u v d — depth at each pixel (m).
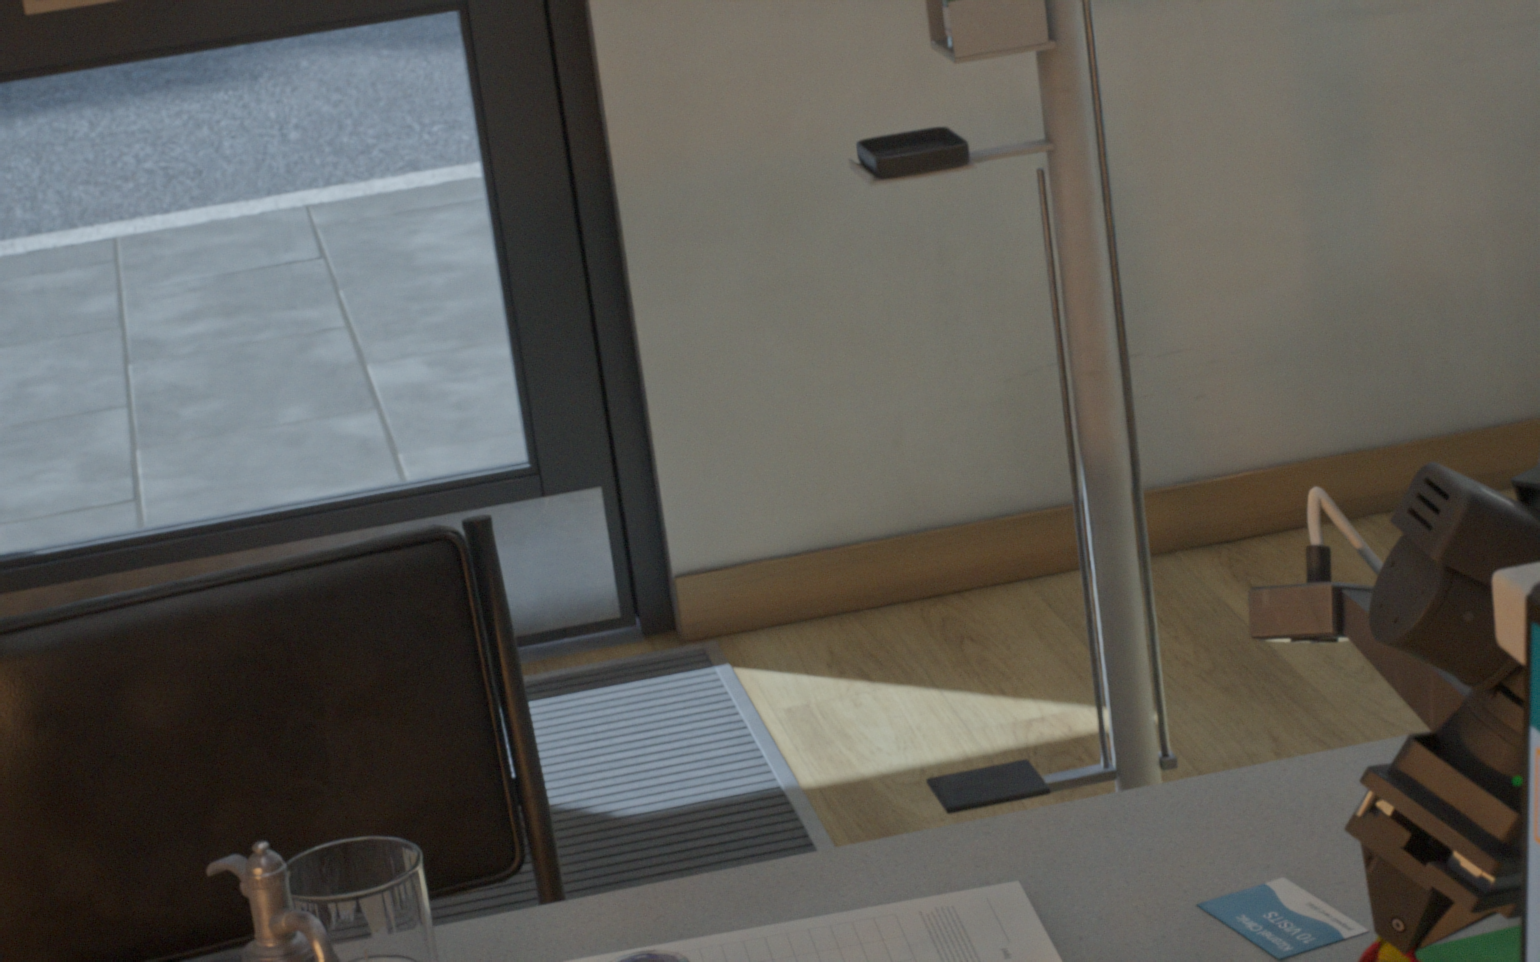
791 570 4.641
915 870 1.998
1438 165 4.679
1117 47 4.554
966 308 4.606
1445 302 4.731
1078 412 3.573
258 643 2.472
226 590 2.472
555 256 4.542
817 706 4.359
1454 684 1.506
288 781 2.496
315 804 2.505
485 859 2.546
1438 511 1.484
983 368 4.632
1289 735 4.075
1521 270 4.740
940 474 4.659
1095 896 1.934
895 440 4.635
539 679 4.569
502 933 1.989
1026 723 4.216
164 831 2.473
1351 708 4.130
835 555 4.648
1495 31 4.645
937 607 4.649
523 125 4.490
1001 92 4.540
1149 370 4.676
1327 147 4.643
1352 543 1.571
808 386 4.593
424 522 4.599
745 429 4.592
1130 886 1.940
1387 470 4.765
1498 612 1.289
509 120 4.485
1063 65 3.460
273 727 2.488
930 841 2.035
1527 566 1.289
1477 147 4.682
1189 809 2.031
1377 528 4.724
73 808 2.446
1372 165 4.661
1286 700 4.180
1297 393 4.725
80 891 2.456
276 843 2.501
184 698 2.460
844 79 4.497
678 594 4.621
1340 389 4.735
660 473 4.586
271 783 2.492
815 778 4.136
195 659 2.460
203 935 2.494
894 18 4.489
